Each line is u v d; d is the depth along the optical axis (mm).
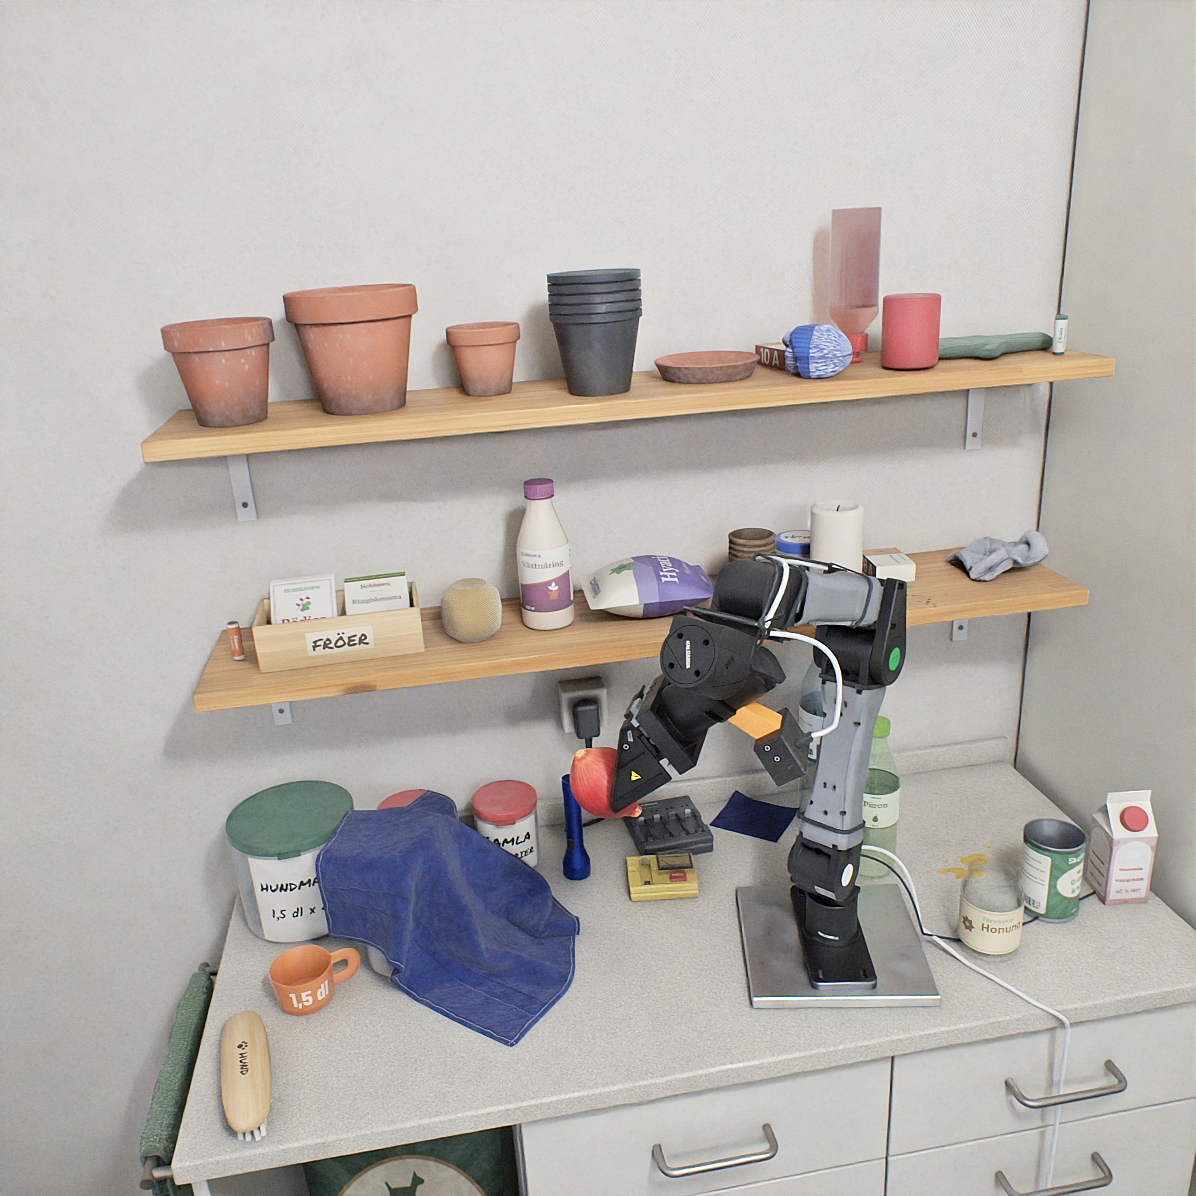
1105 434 1383
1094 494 1420
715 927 1344
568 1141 1147
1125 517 1361
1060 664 1543
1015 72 1347
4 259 1226
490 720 1530
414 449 1380
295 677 1252
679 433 1433
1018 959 1256
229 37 1189
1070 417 1453
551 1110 1105
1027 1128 1262
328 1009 1244
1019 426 1514
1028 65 1347
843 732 1192
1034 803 1569
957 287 1429
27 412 1286
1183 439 1241
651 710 986
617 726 1569
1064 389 1460
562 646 1294
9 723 1413
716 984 1246
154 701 1436
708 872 1455
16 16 1149
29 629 1375
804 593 1041
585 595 1361
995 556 1420
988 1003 1192
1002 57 1338
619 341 1199
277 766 1499
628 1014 1208
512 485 1418
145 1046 1618
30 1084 1607
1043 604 1369
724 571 1001
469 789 1563
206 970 1465
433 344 1339
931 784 1636
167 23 1175
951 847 1477
